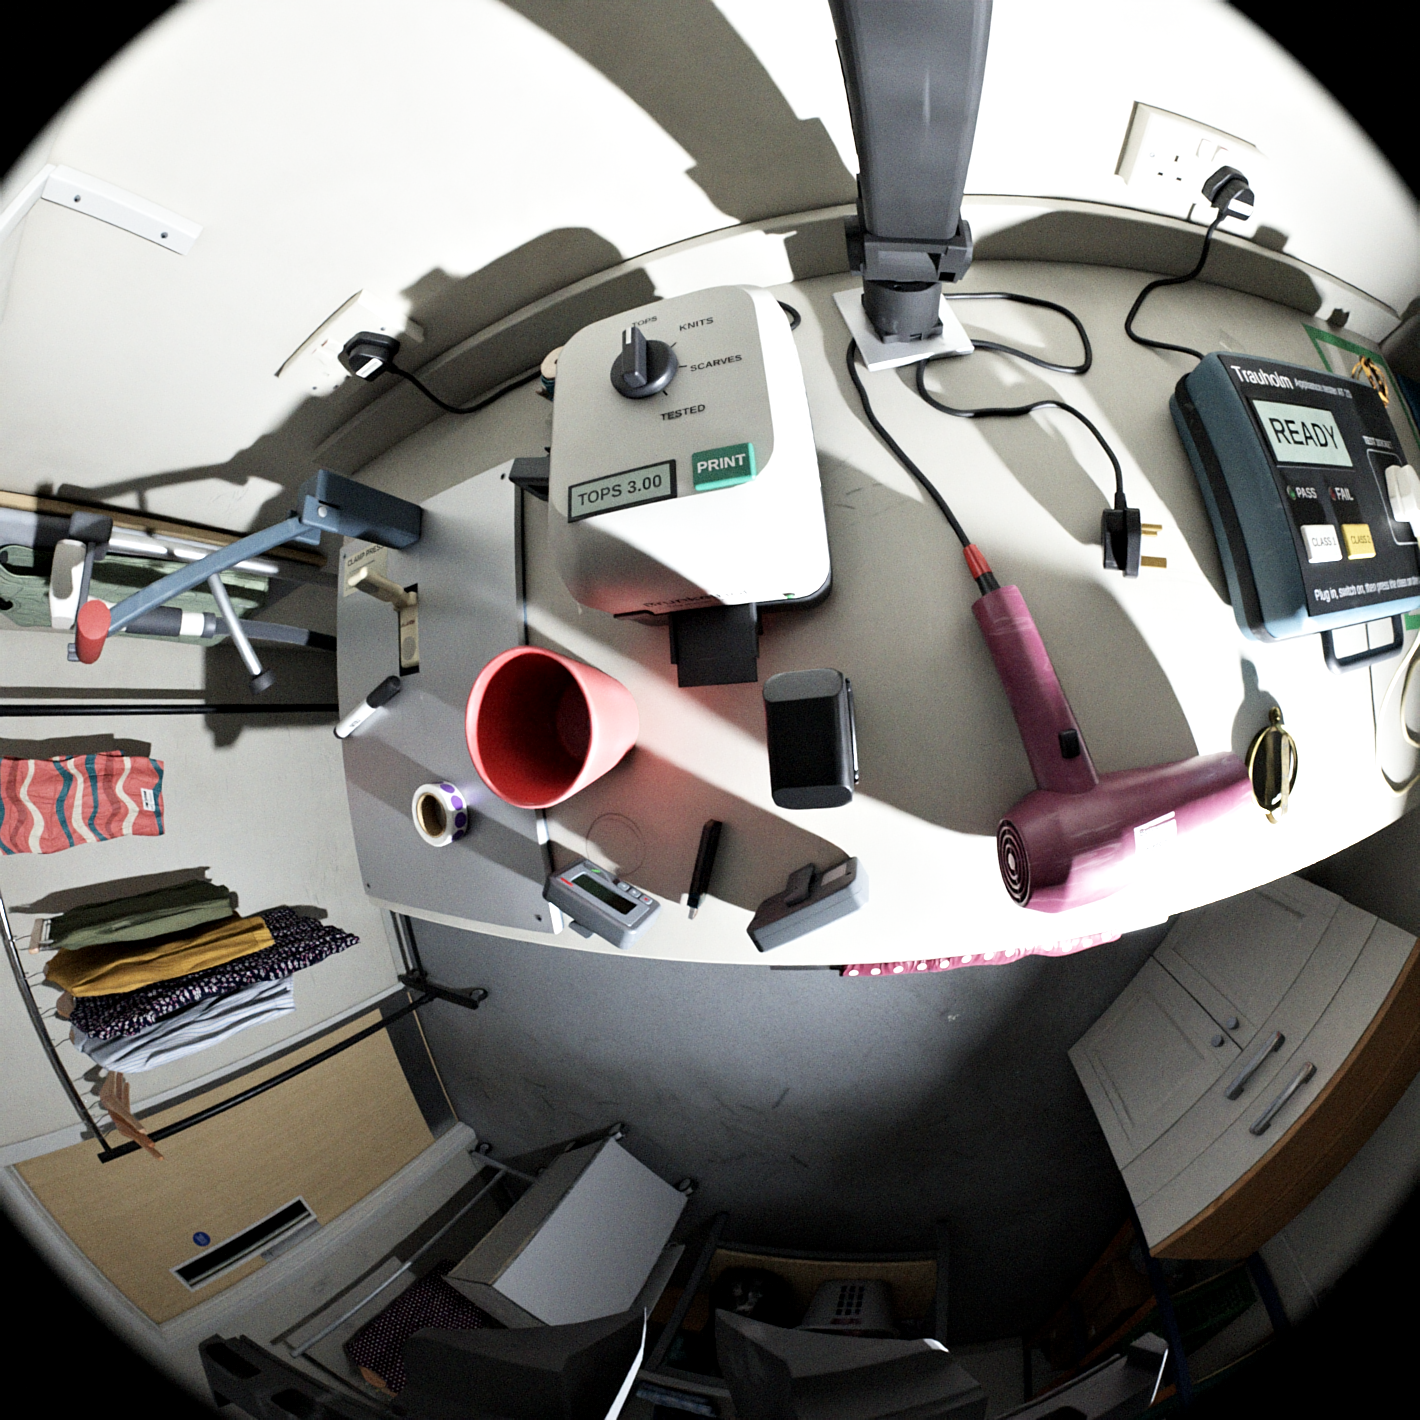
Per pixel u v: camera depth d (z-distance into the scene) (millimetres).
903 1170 1076
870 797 327
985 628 279
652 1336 1020
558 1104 1495
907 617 320
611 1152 1262
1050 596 286
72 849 536
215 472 414
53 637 533
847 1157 1142
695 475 219
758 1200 1230
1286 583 157
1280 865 203
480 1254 782
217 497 467
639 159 212
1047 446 282
